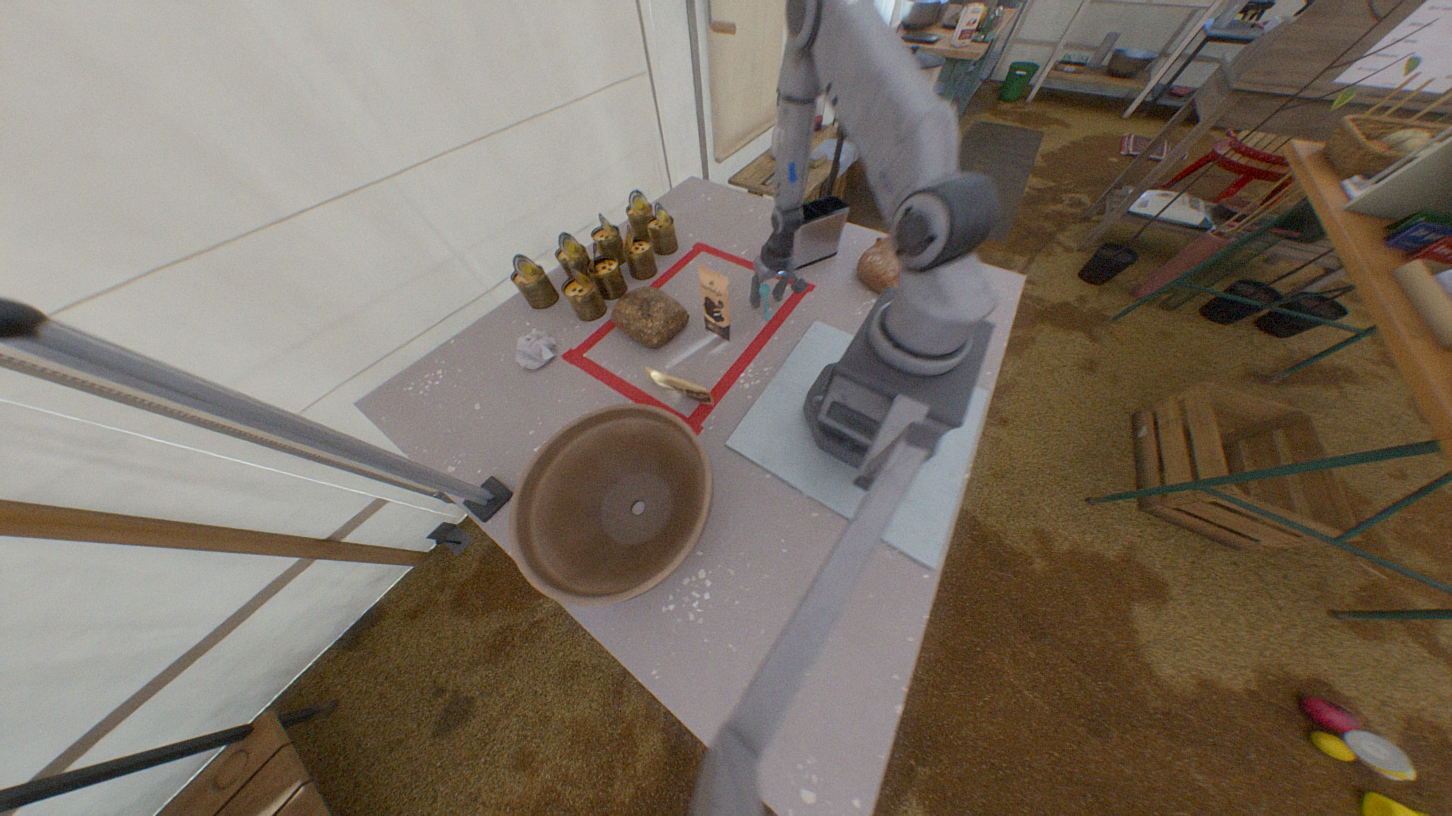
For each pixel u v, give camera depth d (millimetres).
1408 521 1175
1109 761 874
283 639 934
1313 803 827
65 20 405
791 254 641
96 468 563
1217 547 1144
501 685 987
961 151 2857
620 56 970
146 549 654
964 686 962
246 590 814
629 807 849
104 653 668
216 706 877
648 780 875
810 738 393
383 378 844
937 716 929
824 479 553
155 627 711
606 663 1010
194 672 803
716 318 687
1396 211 874
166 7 447
